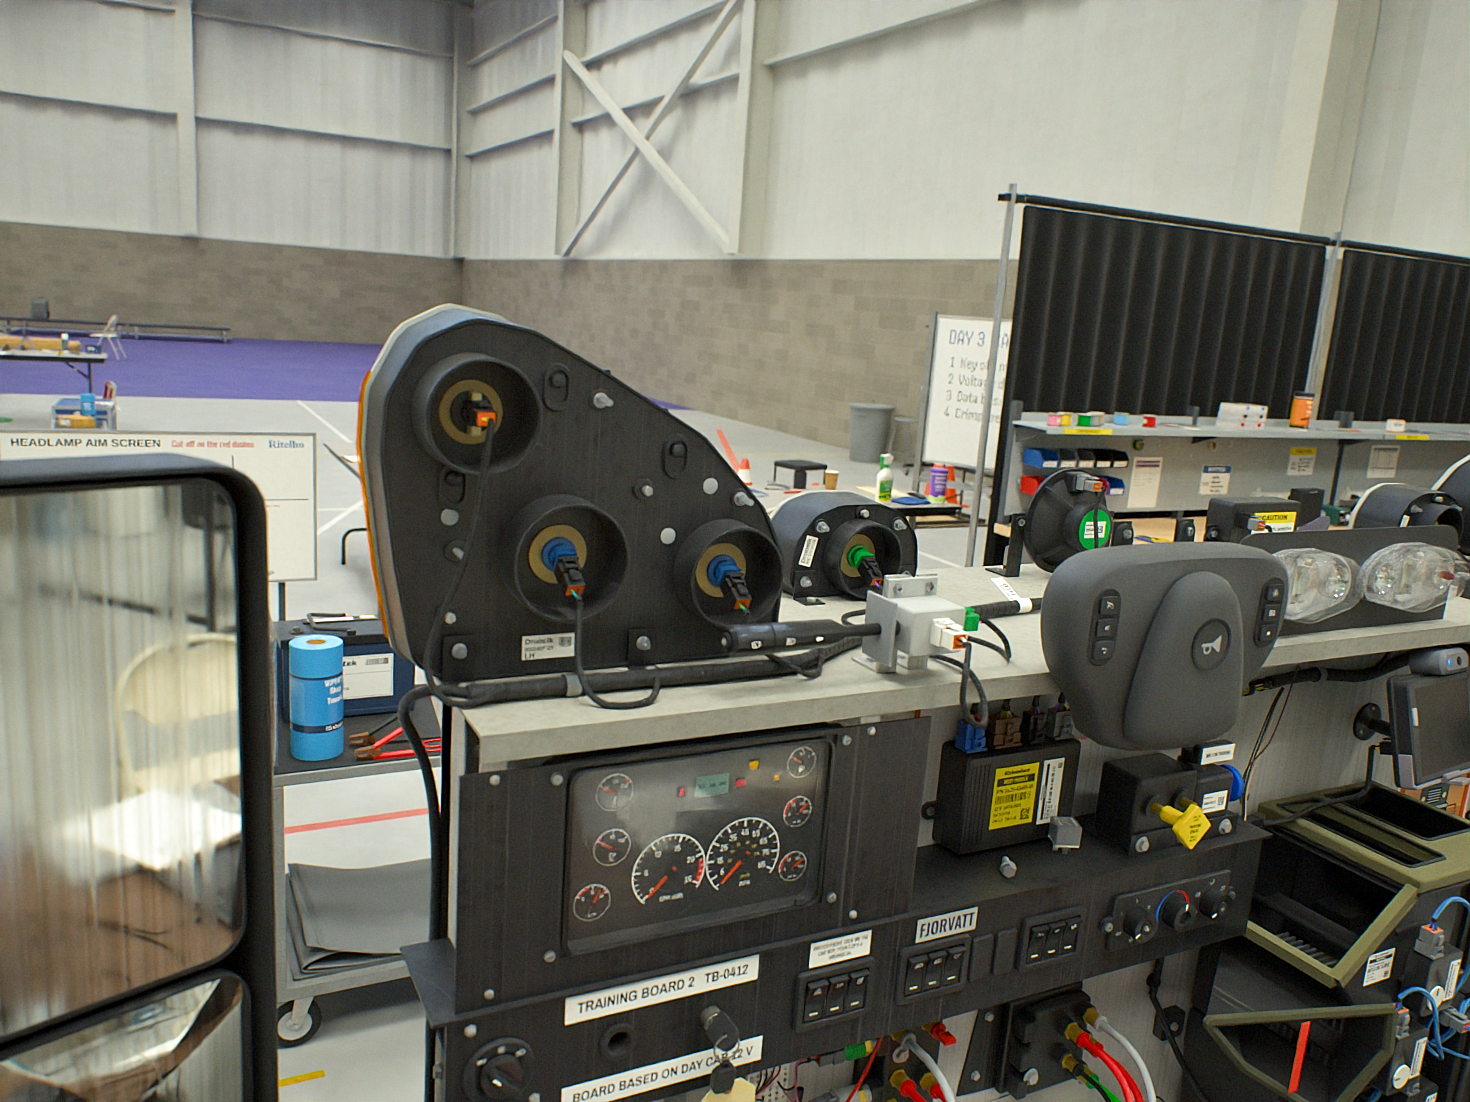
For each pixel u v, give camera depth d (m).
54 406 10.669
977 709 1.261
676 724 0.974
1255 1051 1.389
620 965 1.006
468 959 0.935
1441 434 6.638
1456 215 8.489
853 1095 1.266
